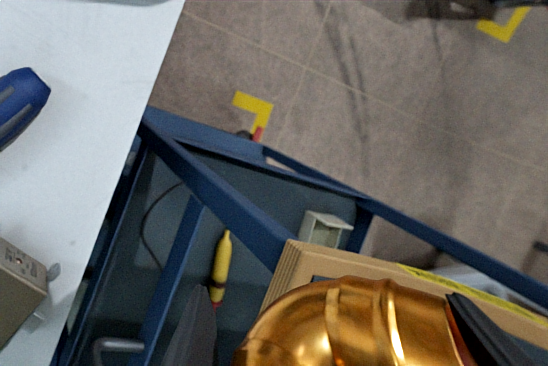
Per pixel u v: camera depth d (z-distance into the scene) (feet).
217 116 3.654
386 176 4.607
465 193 5.145
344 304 0.274
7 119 0.666
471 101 4.931
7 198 0.777
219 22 3.514
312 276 0.764
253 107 3.783
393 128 4.528
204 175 1.206
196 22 3.433
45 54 0.763
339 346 0.264
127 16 0.810
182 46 3.418
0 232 0.782
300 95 3.967
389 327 0.252
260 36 3.692
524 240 5.550
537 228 5.584
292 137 4.011
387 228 4.748
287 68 3.860
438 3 4.478
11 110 0.665
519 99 5.179
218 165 1.988
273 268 0.827
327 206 2.305
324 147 4.187
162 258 1.950
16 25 0.736
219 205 1.080
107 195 0.853
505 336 0.243
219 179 1.207
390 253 4.830
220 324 2.147
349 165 4.361
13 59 0.743
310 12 3.858
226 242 2.007
